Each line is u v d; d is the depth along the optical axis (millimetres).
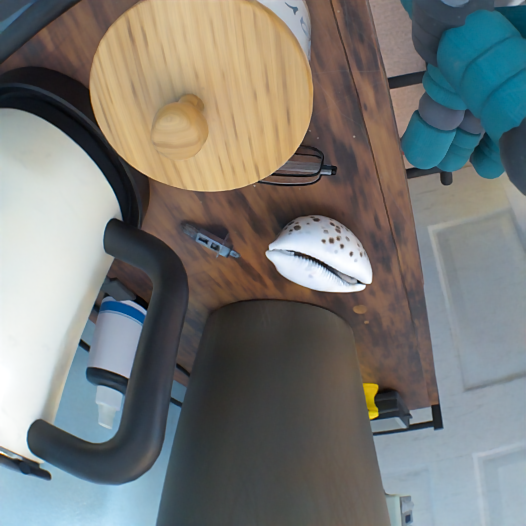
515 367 889
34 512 198
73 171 184
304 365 326
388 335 446
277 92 135
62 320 161
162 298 193
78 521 255
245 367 312
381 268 346
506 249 1133
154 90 129
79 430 352
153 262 208
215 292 363
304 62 128
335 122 236
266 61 126
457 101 104
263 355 323
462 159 132
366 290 370
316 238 256
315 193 277
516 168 66
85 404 386
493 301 1032
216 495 217
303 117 143
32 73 174
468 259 1147
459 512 655
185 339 442
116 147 145
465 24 67
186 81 128
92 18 169
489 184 1319
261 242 312
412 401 679
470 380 904
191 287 357
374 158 258
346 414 316
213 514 203
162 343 176
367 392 566
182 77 127
